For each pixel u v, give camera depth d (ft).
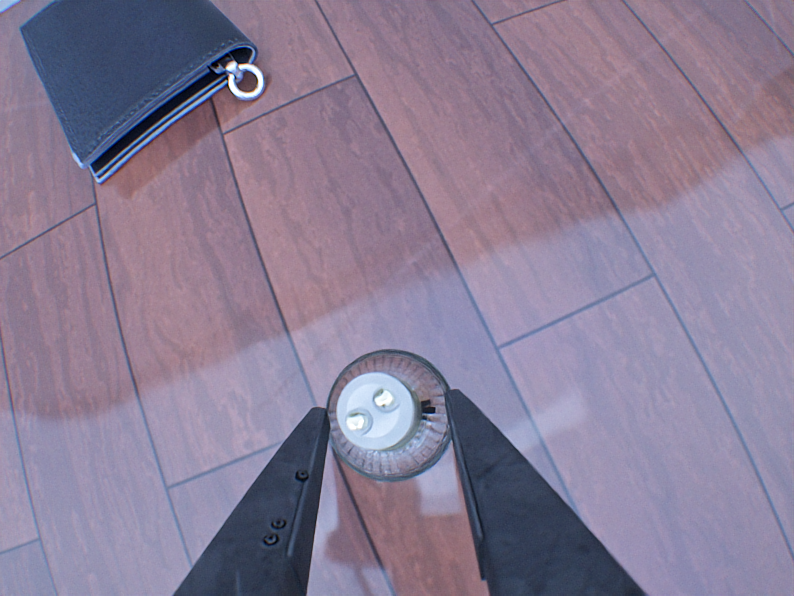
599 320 0.591
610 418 0.559
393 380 0.454
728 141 0.636
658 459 0.540
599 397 0.567
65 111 0.694
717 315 0.575
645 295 0.592
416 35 0.735
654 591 0.499
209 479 0.587
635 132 0.653
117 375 0.636
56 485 0.603
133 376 0.634
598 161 0.647
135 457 0.604
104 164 0.721
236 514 0.370
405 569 0.538
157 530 0.576
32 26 0.772
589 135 0.659
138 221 0.698
